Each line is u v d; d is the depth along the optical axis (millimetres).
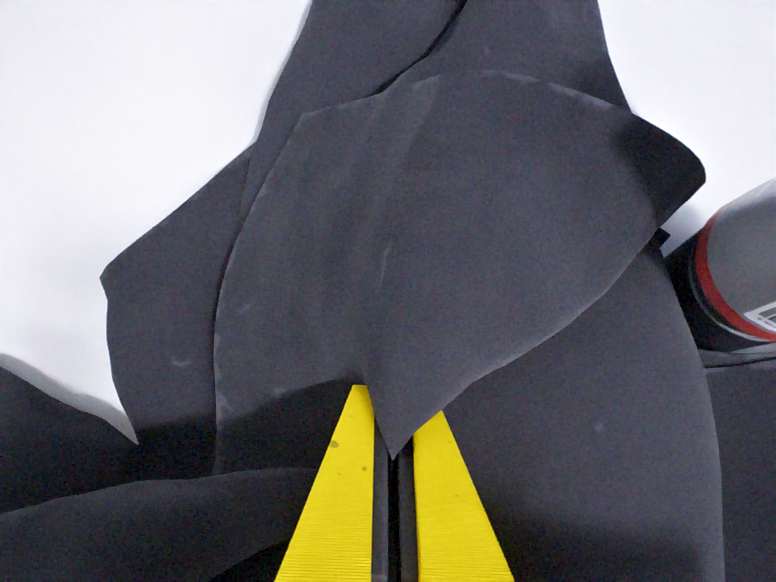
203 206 134
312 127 124
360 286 95
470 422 103
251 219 121
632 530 91
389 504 94
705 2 146
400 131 102
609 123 92
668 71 143
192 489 97
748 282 93
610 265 96
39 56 151
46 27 153
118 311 128
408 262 88
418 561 75
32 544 98
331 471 84
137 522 95
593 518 92
